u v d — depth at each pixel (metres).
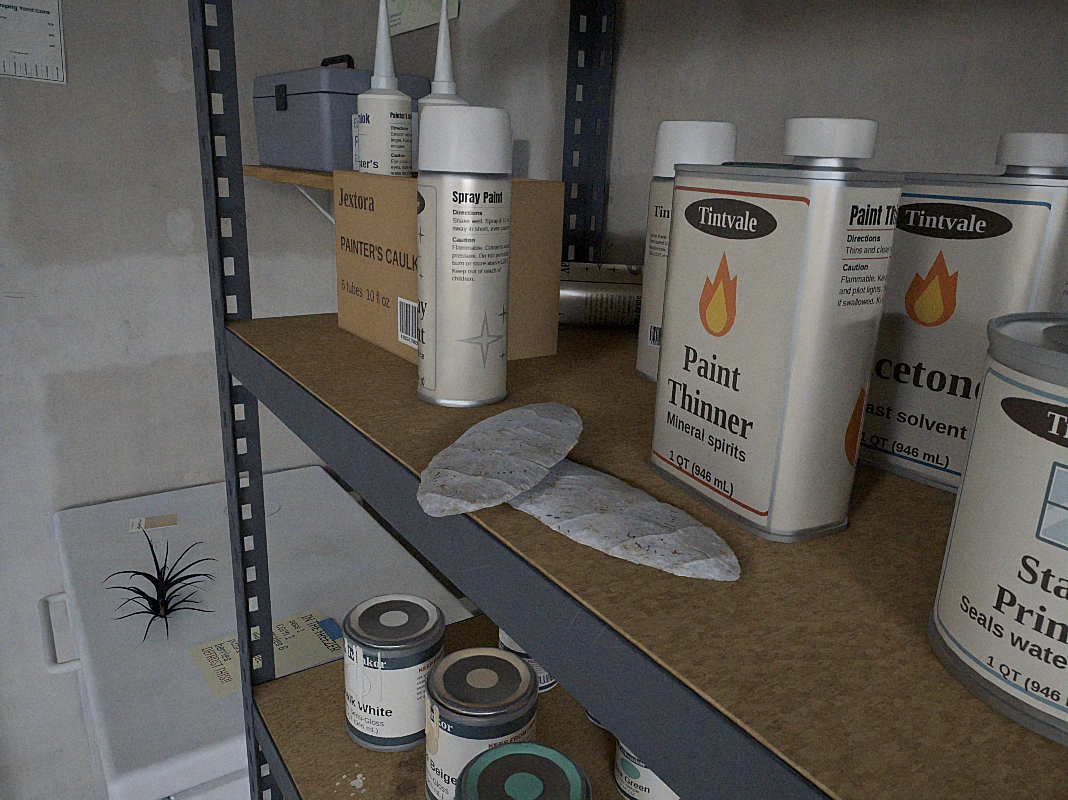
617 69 0.956
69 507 1.677
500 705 0.725
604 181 0.982
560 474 0.427
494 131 0.524
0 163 1.460
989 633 0.272
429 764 0.764
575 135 0.984
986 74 0.612
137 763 0.976
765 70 0.780
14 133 1.460
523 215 0.668
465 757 0.729
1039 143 0.402
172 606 1.283
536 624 0.355
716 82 0.832
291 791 0.802
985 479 0.274
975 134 0.624
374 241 0.704
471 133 0.517
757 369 0.378
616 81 0.960
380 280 0.706
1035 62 0.583
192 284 1.694
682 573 0.340
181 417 1.753
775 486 0.380
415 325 0.663
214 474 1.826
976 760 0.248
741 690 0.276
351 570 1.438
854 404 0.378
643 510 0.389
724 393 0.400
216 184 0.776
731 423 0.397
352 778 0.806
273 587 1.374
